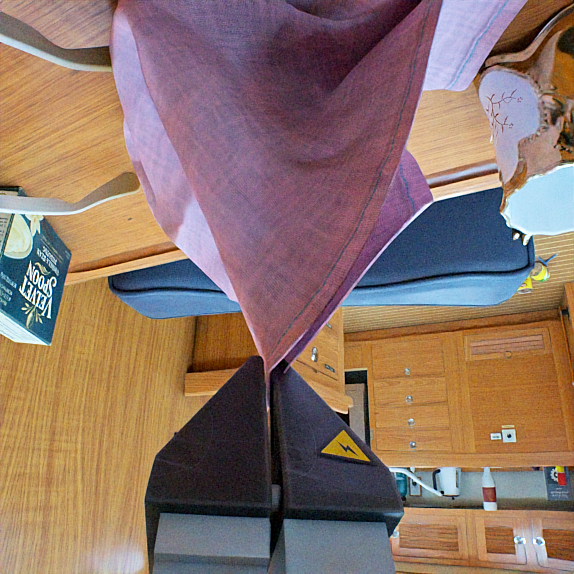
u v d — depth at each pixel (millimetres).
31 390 557
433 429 2857
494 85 208
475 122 256
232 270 152
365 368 3185
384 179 144
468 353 2909
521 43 206
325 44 197
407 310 2893
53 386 586
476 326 3002
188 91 158
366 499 97
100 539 614
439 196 326
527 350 2757
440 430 2837
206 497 91
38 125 263
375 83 177
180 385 812
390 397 3042
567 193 219
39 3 193
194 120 155
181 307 519
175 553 85
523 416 2652
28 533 525
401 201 178
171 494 90
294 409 123
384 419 3014
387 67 172
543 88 187
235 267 150
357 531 95
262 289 148
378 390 3094
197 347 856
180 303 507
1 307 307
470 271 434
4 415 521
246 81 192
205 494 92
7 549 502
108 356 676
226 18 192
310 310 139
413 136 269
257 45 204
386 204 180
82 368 631
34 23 201
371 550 92
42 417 565
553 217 220
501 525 2768
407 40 163
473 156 284
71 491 586
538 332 2760
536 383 2676
